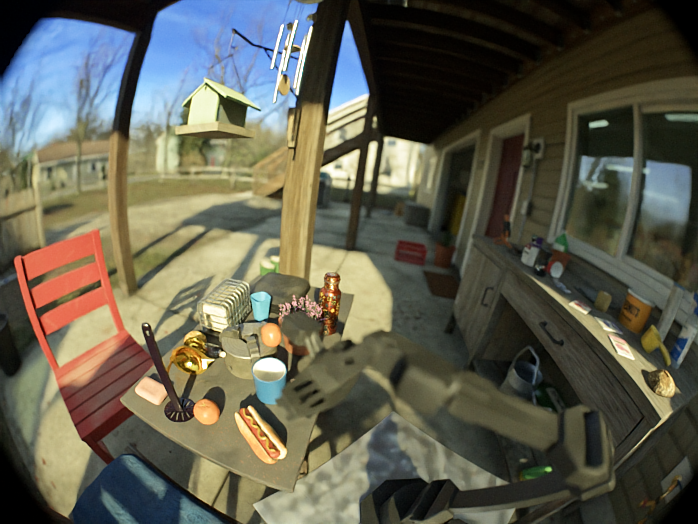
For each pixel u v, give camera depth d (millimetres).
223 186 10817
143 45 889
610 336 457
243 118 770
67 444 316
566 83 1097
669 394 165
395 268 3288
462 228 3699
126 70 909
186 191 8318
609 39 444
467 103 3199
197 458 692
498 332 1282
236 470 341
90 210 4329
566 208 1321
